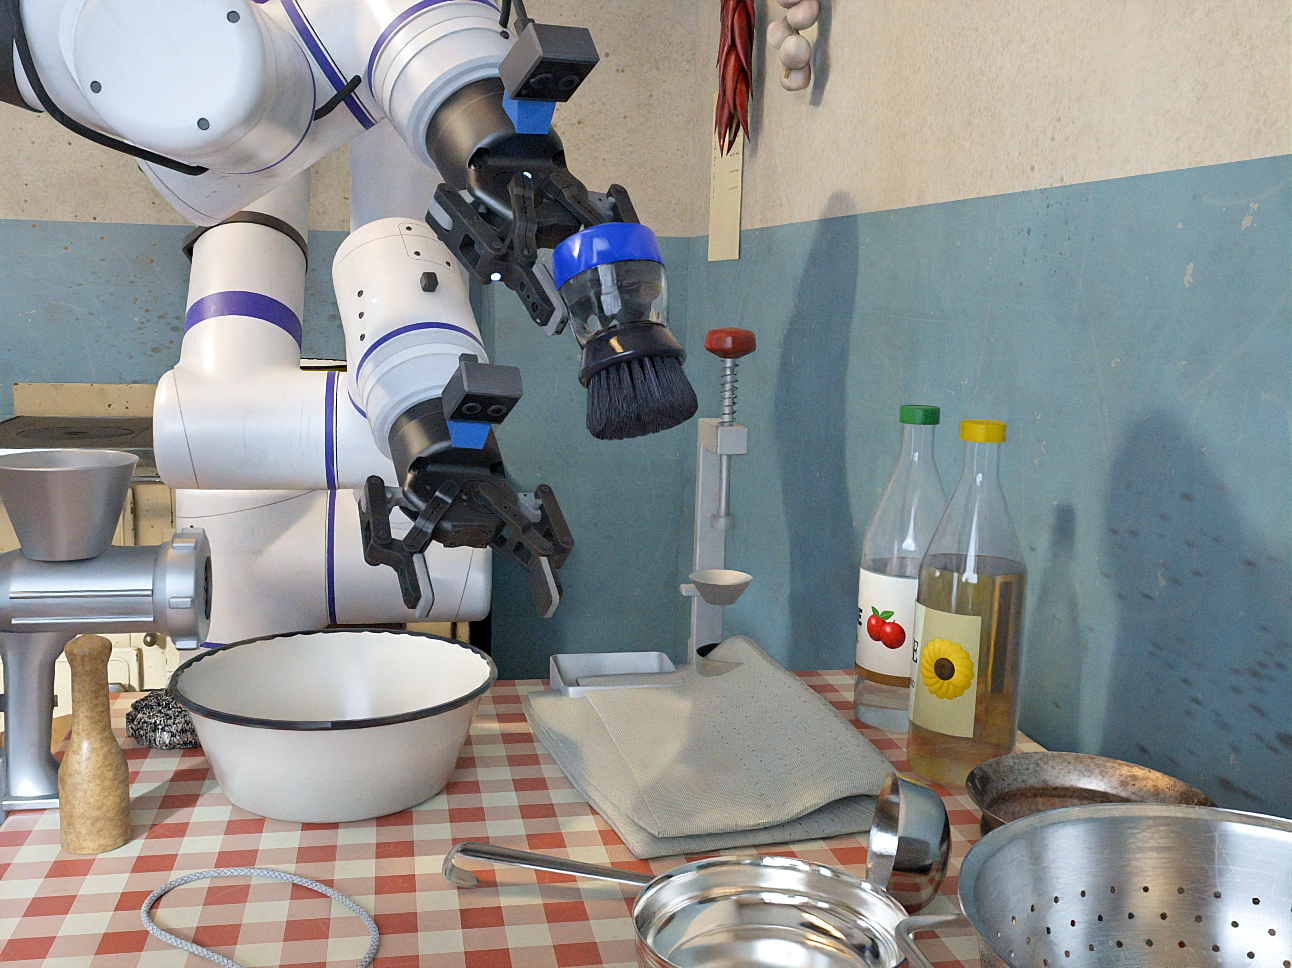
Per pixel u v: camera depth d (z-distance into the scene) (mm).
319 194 2734
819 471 1762
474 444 884
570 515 2565
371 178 1357
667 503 2601
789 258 1892
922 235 1420
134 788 931
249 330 1063
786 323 1907
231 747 856
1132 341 1019
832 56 1706
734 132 2050
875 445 1559
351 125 847
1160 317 982
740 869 757
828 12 1721
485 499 880
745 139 2123
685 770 934
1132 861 617
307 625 1406
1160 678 983
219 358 1043
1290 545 841
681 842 850
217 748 868
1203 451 931
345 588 1381
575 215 769
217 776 896
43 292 2658
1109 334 1052
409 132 791
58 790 823
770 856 759
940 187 1373
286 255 1130
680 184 2503
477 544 879
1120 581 1037
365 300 961
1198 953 609
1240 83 889
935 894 745
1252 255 877
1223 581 909
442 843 855
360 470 1049
